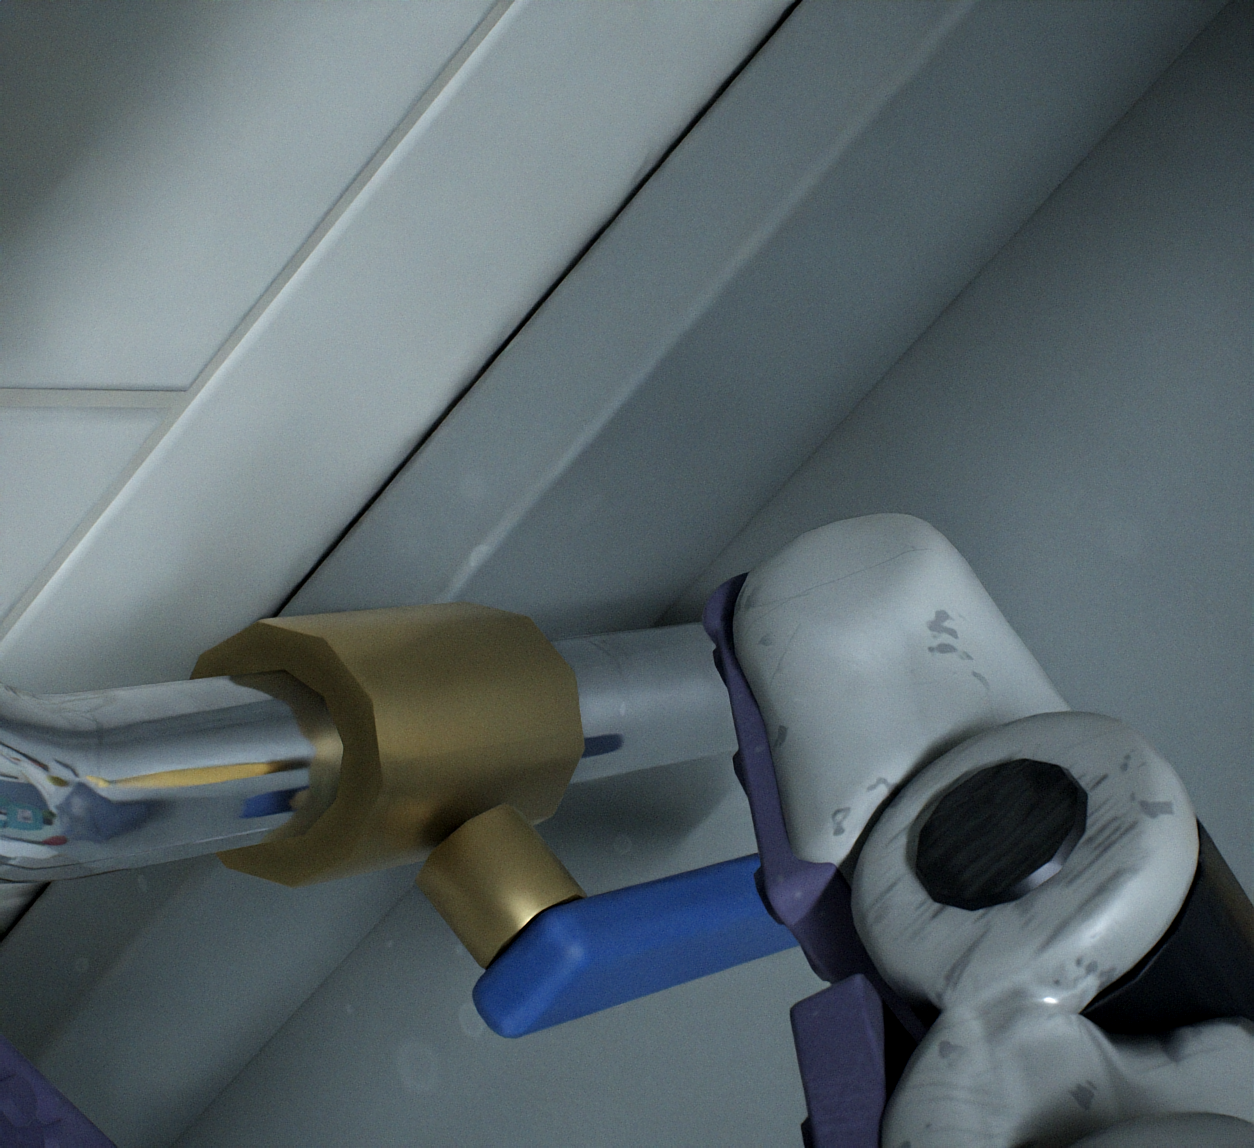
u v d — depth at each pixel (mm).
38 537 346
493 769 315
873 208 378
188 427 350
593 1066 461
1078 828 120
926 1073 116
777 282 376
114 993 423
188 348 334
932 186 385
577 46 339
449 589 388
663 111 365
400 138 330
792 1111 444
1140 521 413
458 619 324
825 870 129
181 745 278
